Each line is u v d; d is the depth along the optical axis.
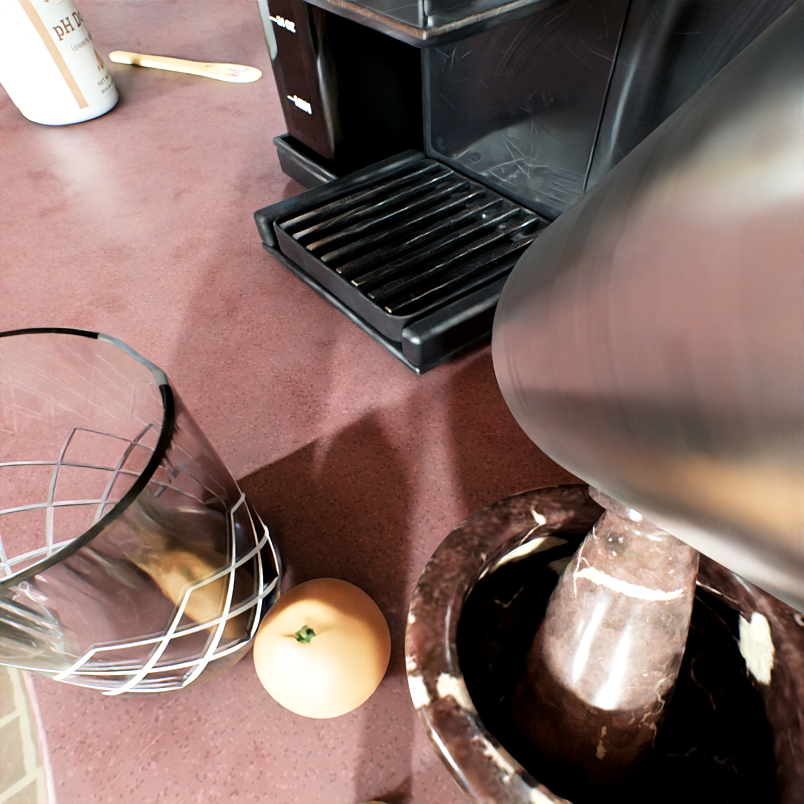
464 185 0.414
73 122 0.578
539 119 0.341
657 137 0.057
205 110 0.587
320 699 0.210
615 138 0.314
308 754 0.232
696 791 0.179
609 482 0.075
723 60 0.302
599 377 0.058
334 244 0.381
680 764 0.190
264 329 0.385
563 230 0.080
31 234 0.467
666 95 0.295
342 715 0.239
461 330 0.335
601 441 0.065
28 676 0.257
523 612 0.227
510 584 0.221
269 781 0.227
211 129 0.562
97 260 0.441
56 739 0.241
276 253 0.418
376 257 0.366
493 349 0.114
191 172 0.514
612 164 0.325
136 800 0.227
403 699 0.242
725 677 0.191
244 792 0.226
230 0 0.781
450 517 0.292
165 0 0.791
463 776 0.145
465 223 0.421
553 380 0.074
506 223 0.410
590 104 0.310
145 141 0.553
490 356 0.359
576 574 0.170
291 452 0.321
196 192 0.494
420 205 0.402
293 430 0.331
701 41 0.281
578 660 0.163
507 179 0.390
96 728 0.242
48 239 0.461
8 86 0.556
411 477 0.307
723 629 0.188
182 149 0.541
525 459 0.311
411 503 0.298
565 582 0.174
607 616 0.161
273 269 0.424
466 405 0.335
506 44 0.329
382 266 0.359
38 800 0.987
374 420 0.332
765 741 0.164
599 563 0.165
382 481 0.307
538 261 0.088
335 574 0.276
